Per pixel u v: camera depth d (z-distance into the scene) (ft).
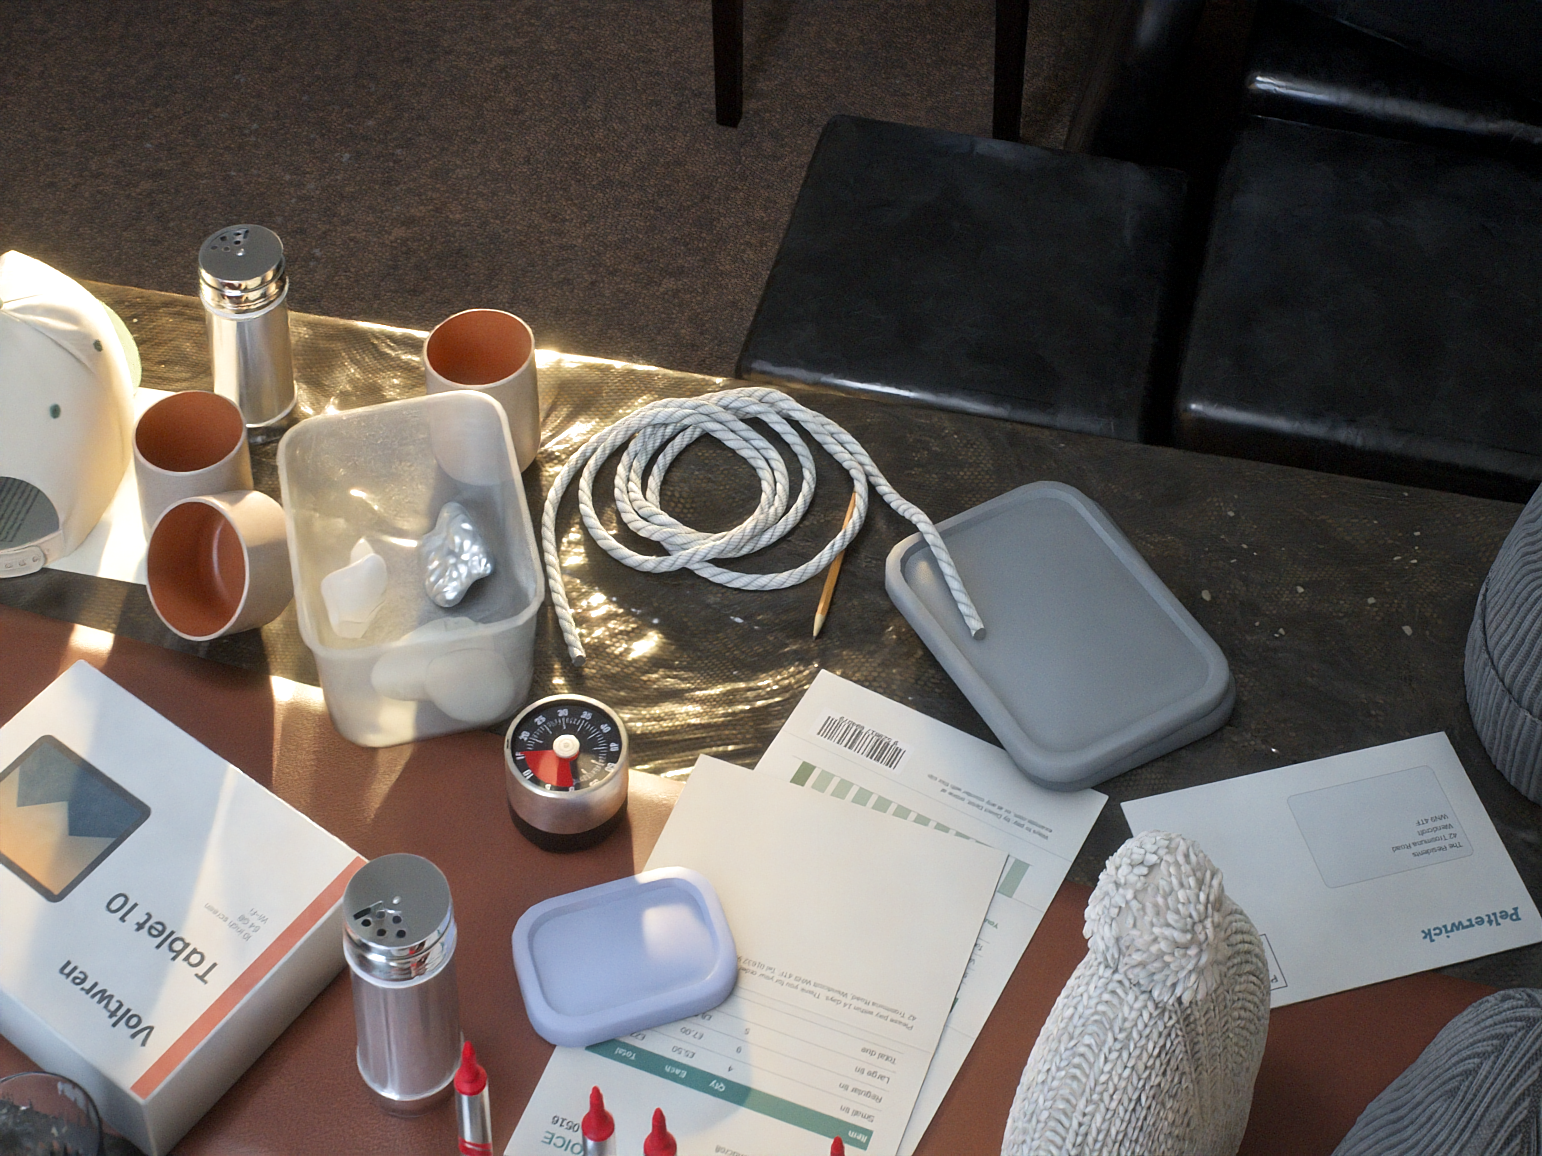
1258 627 5.788
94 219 11.105
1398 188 8.402
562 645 5.756
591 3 12.233
